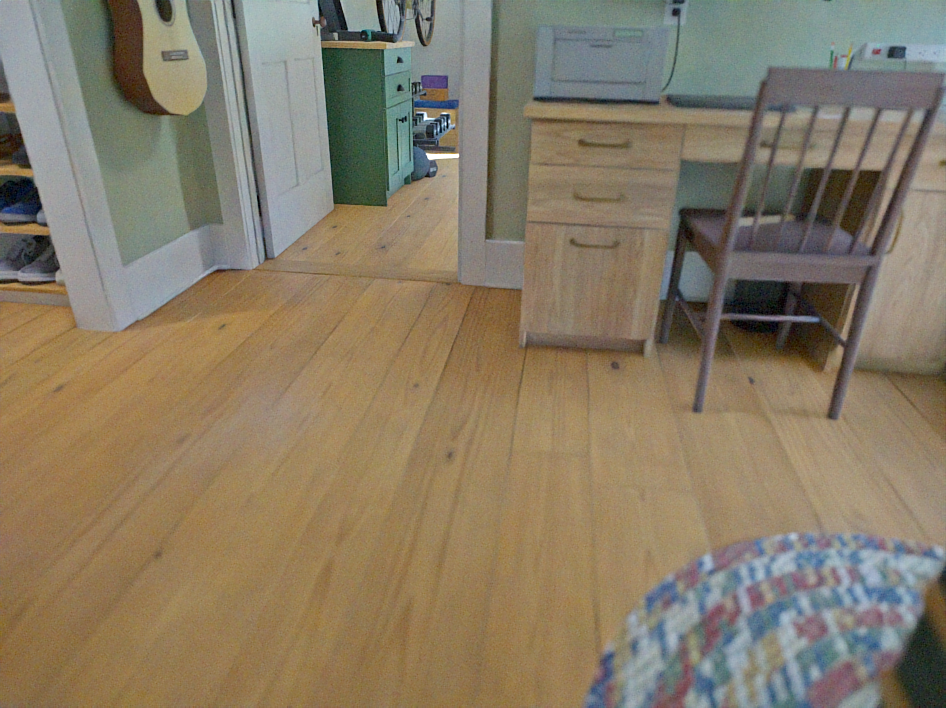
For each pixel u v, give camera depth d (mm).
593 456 1579
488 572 1235
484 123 2323
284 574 1220
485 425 1693
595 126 1752
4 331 2140
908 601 1184
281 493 1431
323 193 3427
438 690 1013
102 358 1984
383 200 3706
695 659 1066
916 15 2016
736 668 1054
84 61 1924
